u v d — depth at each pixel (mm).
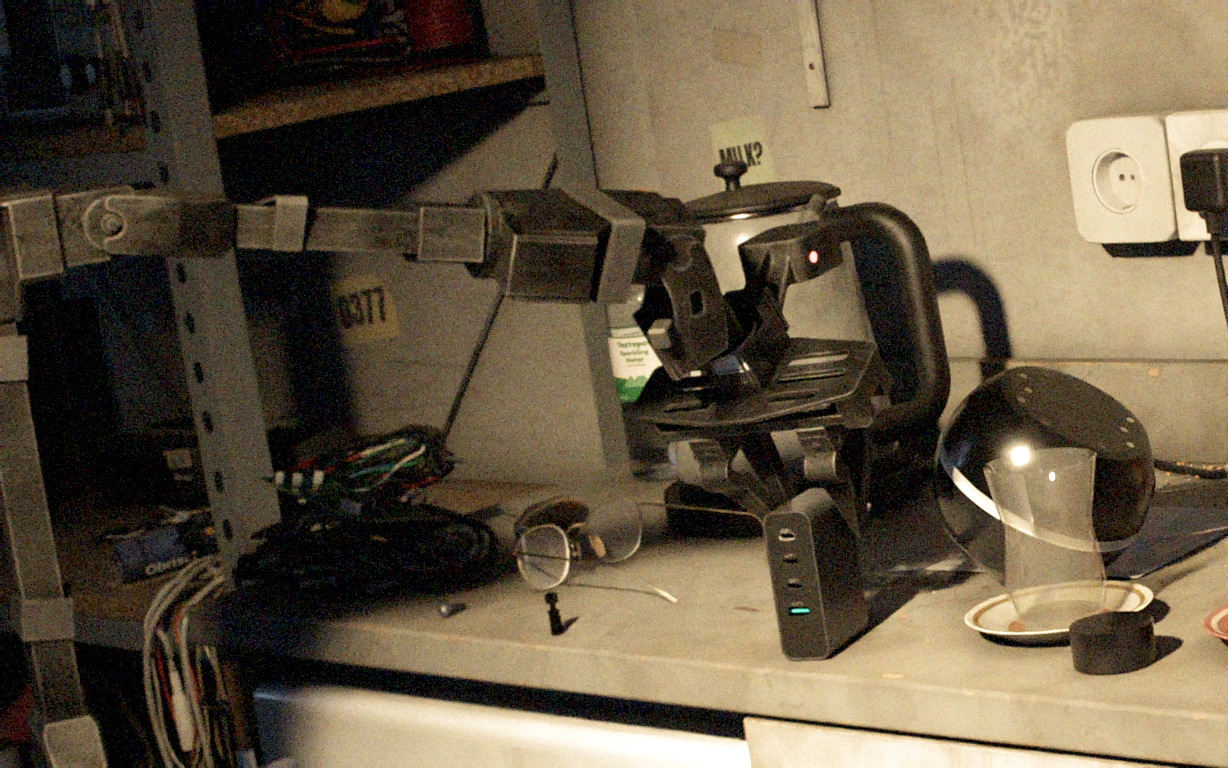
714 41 2224
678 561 1912
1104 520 1664
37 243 1331
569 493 2187
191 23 2019
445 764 1848
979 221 2106
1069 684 1514
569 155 2309
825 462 1589
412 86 2186
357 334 2581
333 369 2617
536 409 2456
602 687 1707
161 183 2033
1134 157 1952
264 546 1959
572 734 1766
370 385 2589
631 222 1473
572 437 2436
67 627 1385
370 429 2604
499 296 2436
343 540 1980
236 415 2064
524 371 2453
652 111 2284
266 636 1910
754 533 1956
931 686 1544
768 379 1589
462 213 1457
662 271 1512
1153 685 1493
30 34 2248
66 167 2111
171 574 2269
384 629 1828
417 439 1998
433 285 2501
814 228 1632
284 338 2652
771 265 1621
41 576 1378
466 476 2535
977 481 1657
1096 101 2016
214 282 2045
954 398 2135
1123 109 2003
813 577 1610
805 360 1956
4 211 1324
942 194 2121
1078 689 1503
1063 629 1571
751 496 1638
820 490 1651
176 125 2013
